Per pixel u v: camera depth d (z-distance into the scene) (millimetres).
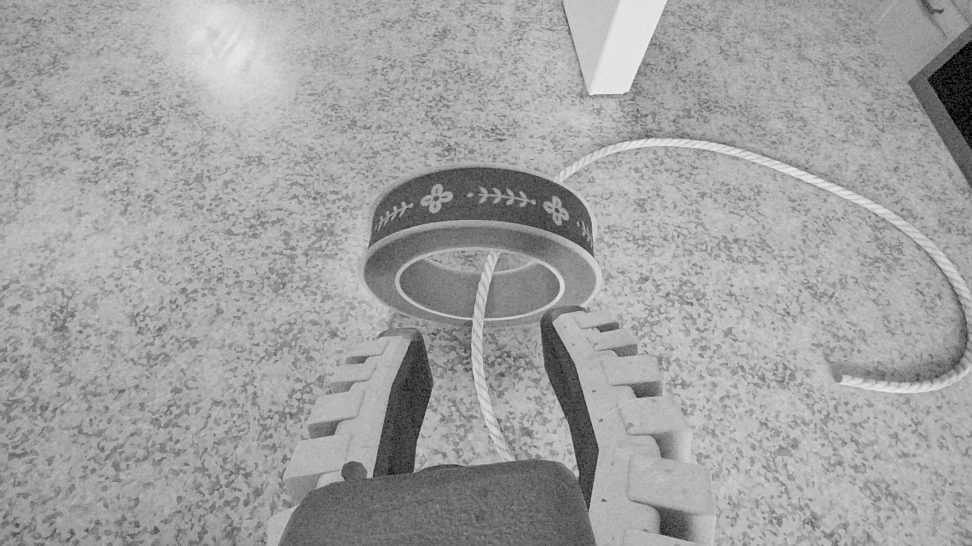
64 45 318
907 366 239
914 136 324
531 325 238
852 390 231
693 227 274
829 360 238
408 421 104
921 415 227
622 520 64
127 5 343
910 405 229
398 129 299
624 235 268
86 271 238
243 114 297
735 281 258
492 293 227
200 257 246
